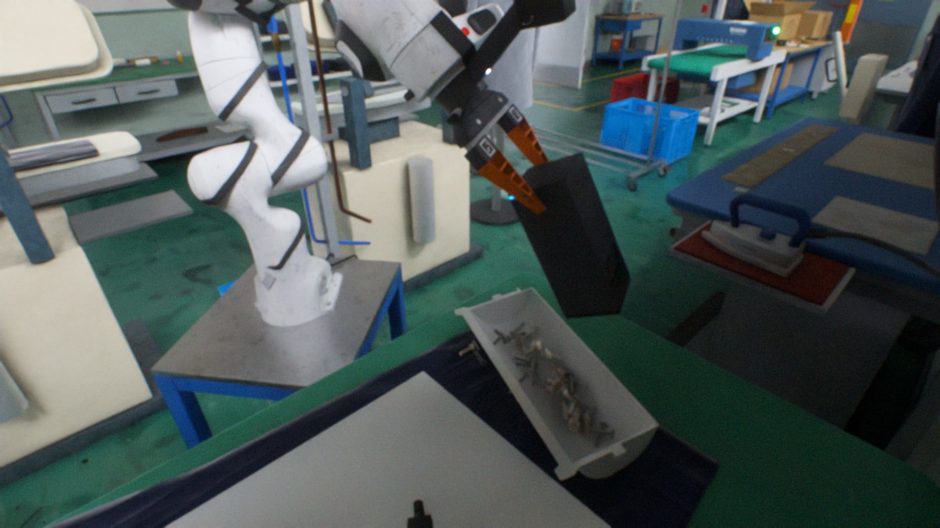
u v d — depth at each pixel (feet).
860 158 5.402
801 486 1.952
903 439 3.729
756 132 16.623
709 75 13.736
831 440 2.144
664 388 2.424
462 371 2.526
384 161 7.074
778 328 5.336
